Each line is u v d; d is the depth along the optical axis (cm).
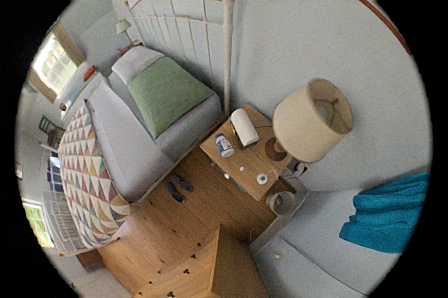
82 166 63.9
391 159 18.8
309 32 22.8
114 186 61.4
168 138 72.2
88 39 78.7
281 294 28.8
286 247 64.5
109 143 71.6
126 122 75.8
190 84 69.7
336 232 39.4
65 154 66.6
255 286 35.9
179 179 115.0
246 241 102.2
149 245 97.9
